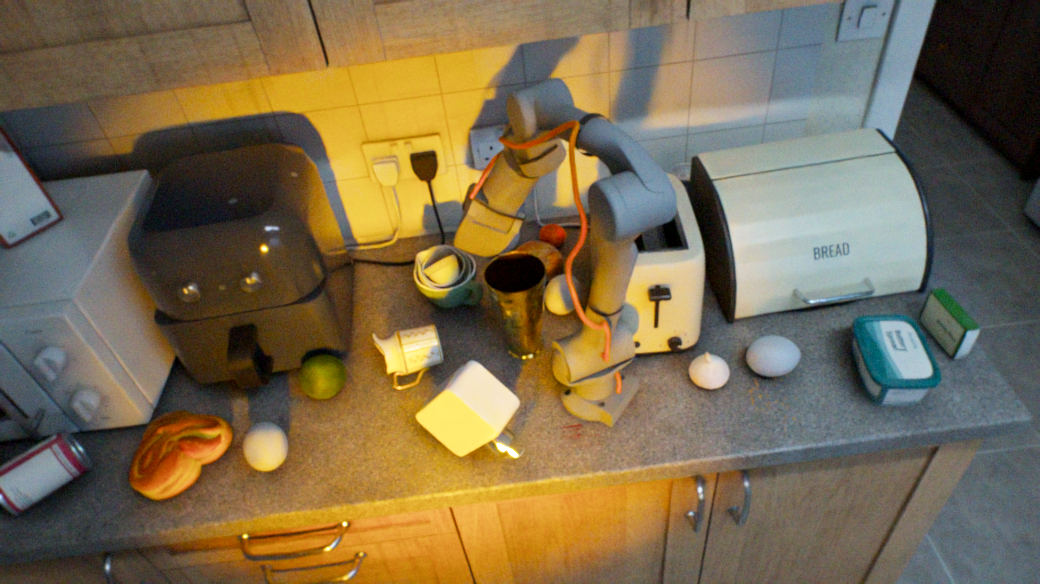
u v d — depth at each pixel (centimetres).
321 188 117.4
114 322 106.2
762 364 105.5
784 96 130.2
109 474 107.8
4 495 99.5
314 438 109.0
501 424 93.2
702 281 105.4
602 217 71.2
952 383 104.8
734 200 115.1
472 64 120.7
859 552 135.4
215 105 121.7
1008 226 260.9
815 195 114.7
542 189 139.7
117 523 101.4
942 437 100.7
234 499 102.4
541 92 85.0
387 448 106.3
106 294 105.0
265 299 105.5
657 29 119.3
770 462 101.2
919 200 114.0
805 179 116.4
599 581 134.2
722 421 103.9
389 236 143.8
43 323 96.0
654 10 85.1
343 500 100.5
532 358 116.5
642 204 69.7
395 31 84.1
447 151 131.9
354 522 111.8
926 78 337.8
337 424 110.5
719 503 116.1
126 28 81.9
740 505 117.2
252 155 112.8
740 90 128.5
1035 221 255.1
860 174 116.3
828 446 99.7
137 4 80.2
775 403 105.3
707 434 102.5
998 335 224.4
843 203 114.1
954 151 297.9
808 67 126.6
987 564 173.2
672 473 101.0
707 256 123.7
